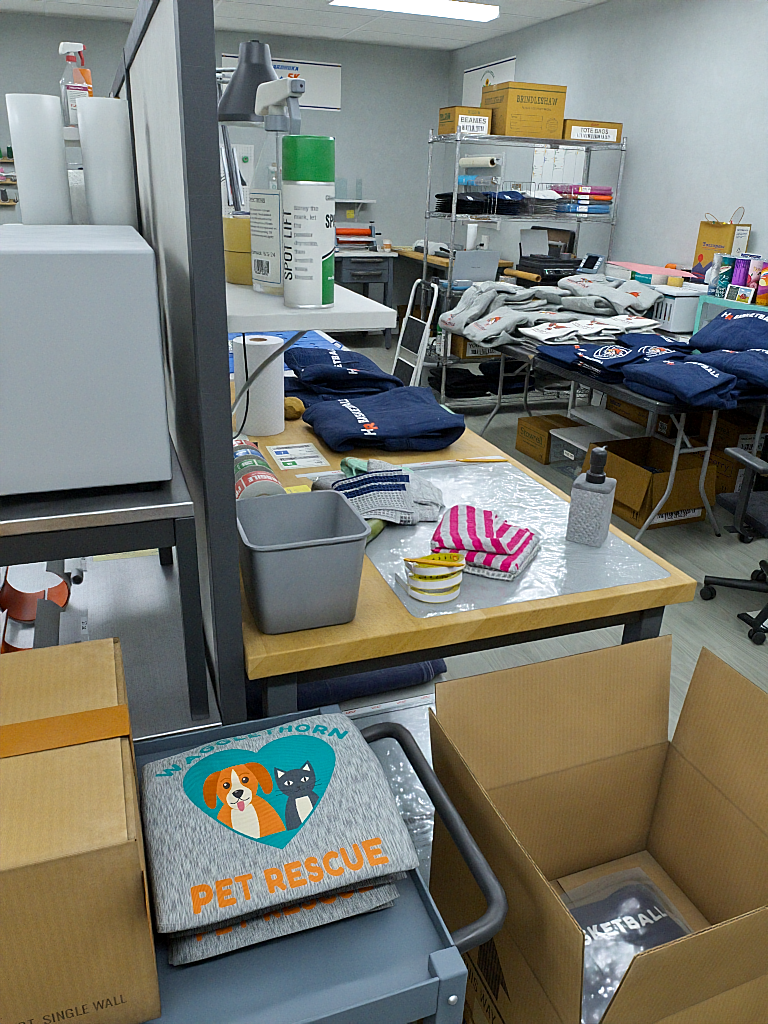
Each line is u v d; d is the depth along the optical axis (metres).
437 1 5.263
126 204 1.345
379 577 1.271
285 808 0.814
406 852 0.783
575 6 5.326
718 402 2.957
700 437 4.285
